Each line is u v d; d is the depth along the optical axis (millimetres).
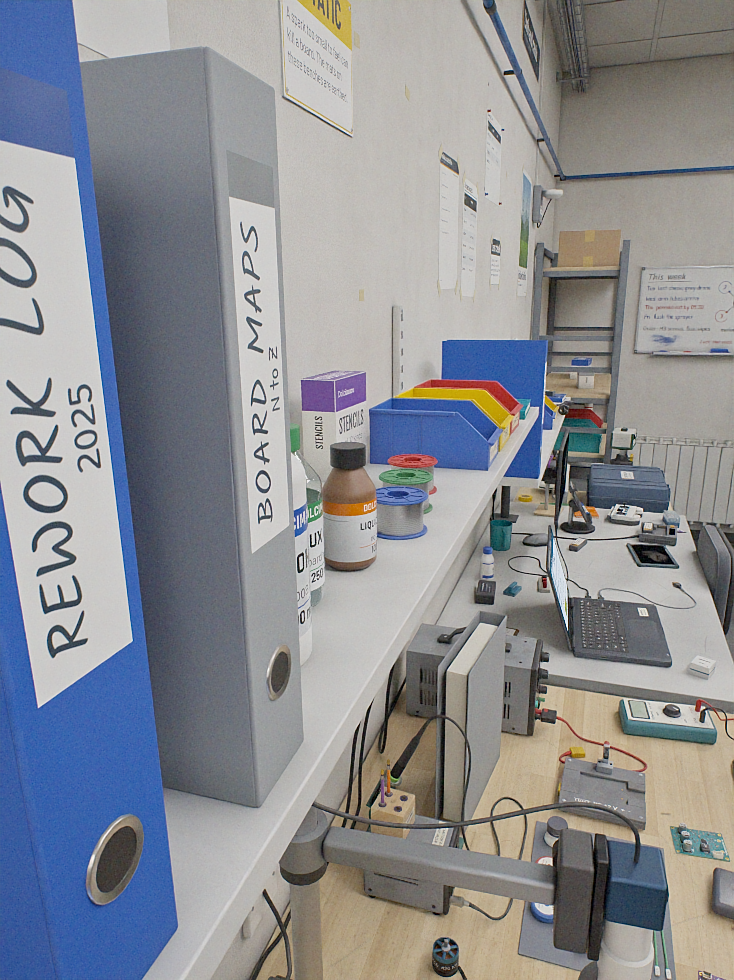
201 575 286
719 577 2059
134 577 212
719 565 2061
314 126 907
